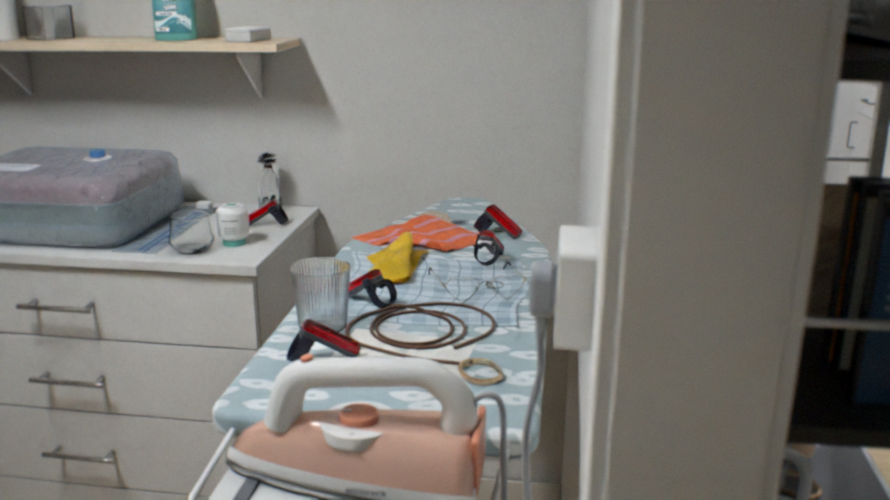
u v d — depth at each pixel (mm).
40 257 1762
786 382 533
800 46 467
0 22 1964
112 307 1788
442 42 1966
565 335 704
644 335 533
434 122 2028
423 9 1949
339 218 2137
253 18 2009
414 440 860
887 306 665
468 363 1143
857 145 4274
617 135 500
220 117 2098
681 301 522
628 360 539
